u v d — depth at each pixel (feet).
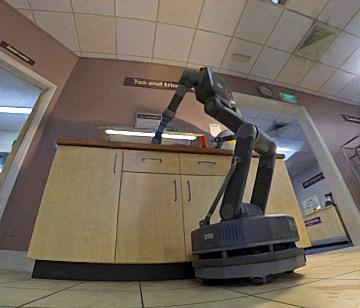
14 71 6.294
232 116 3.397
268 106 10.295
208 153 4.750
